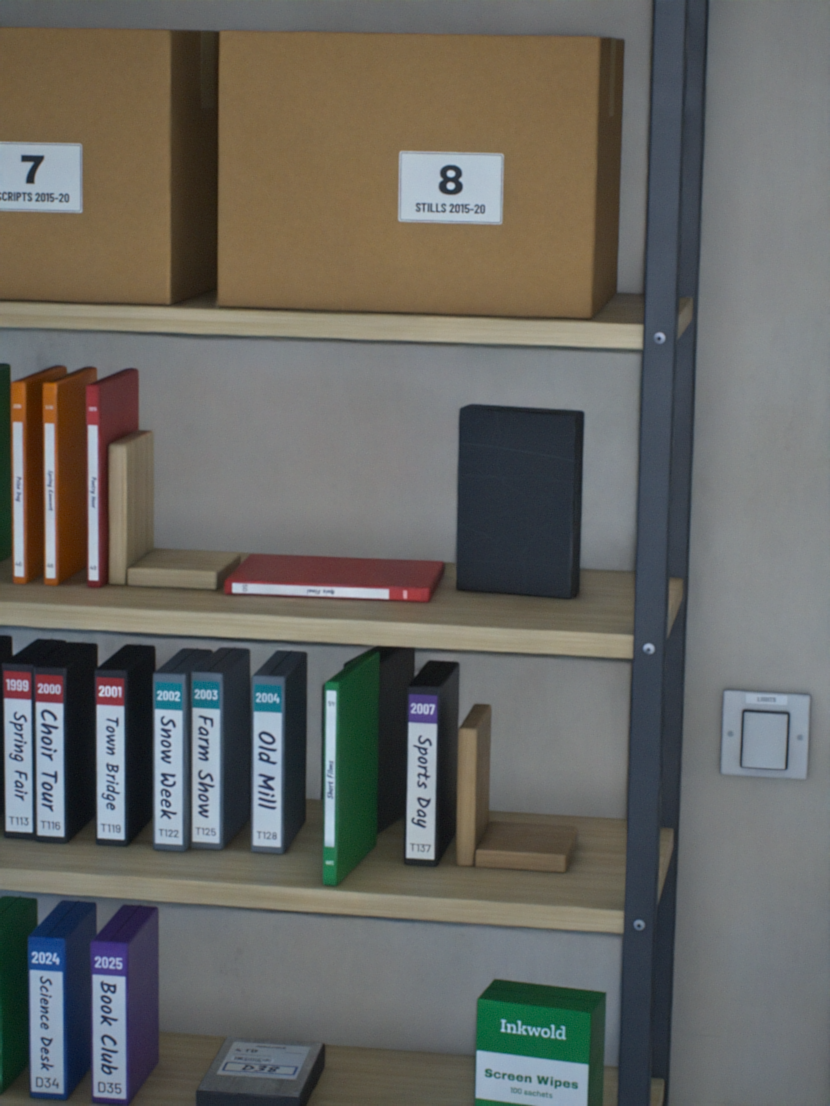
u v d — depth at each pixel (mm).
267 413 2687
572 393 2634
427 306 2343
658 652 2344
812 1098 2724
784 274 2580
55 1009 2597
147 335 2693
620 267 2604
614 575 2612
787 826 2677
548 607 2457
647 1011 2405
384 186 2330
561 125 2297
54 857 2520
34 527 2530
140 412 2709
